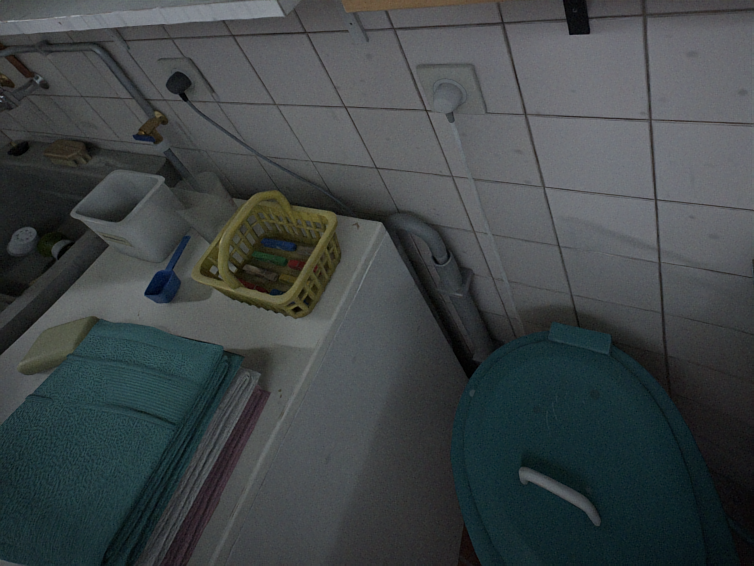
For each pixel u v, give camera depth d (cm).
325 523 76.7
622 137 66.2
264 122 98.1
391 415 92.5
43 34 109.2
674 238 74.9
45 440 63.5
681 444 74.3
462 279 101.5
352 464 82.1
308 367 72.8
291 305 75.9
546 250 89.6
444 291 101.6
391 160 90.1
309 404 72.8
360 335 83.7
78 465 60.2
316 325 77.4
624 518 69.5
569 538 69.5
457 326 125.7
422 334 102.7
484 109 70.9
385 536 91.2
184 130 113.2
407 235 105.6
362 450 84.5
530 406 80.7
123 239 94.9
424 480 103.9
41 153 147.6
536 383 83.1
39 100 134.2
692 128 61.1
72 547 55.9
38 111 139.6
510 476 75.0
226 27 83.2
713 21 51.7
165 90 104.7
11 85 132.7
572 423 77.3
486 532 73.4
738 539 113.2
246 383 66.9
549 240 87.2
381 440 89.6
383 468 90.3
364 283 84.6
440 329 109.9
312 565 74.7
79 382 67.0
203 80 95.0
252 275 88.2
